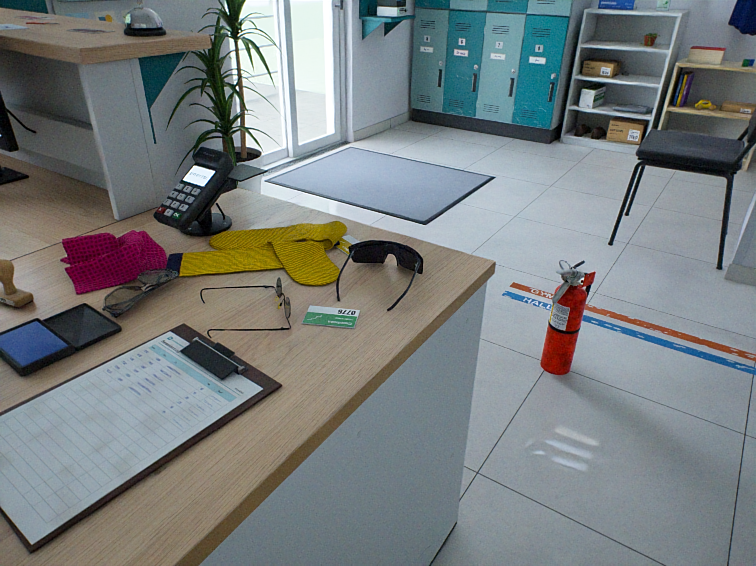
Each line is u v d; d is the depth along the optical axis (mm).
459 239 2902
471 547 1383
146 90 1212
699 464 1624
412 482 1056
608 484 1556
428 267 1066
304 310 930
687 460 1636
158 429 686
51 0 2353
